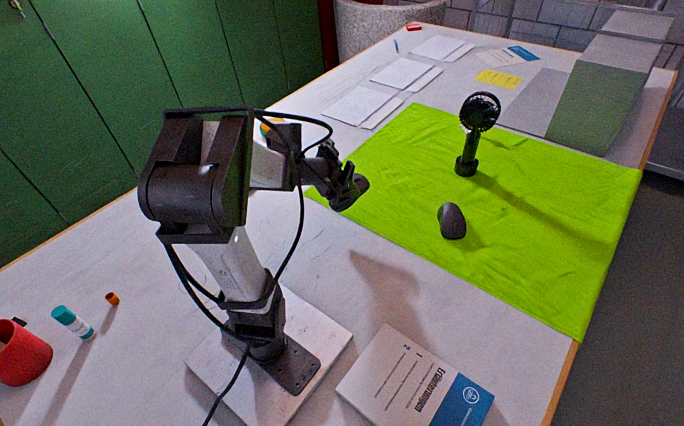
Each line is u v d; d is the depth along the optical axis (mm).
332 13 2614
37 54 1432
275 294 561
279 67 2439
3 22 1320
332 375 627
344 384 596
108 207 964
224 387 606
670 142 1932
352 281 757
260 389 600
